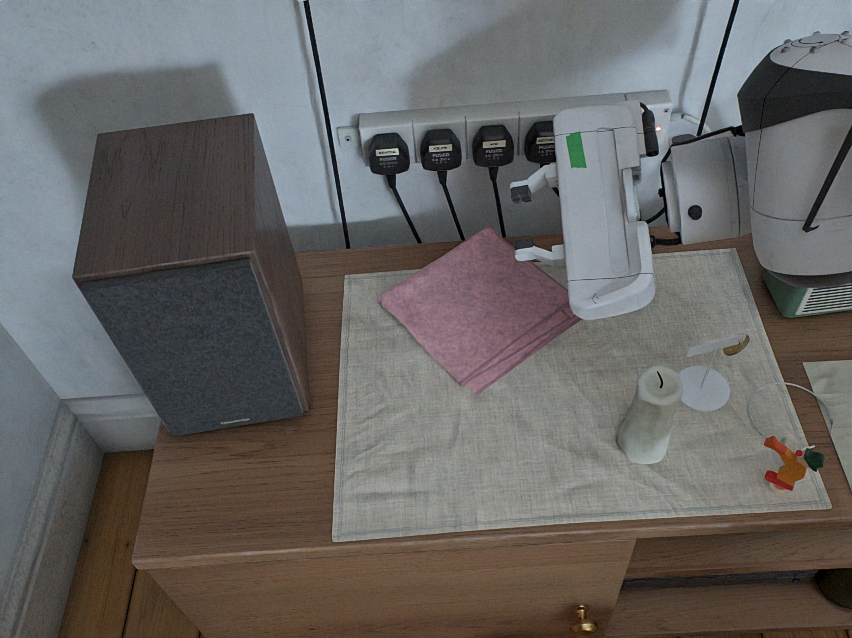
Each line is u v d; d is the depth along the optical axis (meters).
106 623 1.353
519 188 0.760
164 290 0.718
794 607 1.144
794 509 0.812
